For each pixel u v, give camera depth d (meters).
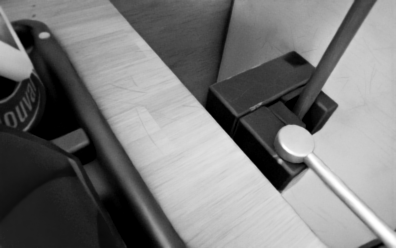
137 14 0.541
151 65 0.218
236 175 0.168
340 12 0.448
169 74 0.214
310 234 0.151
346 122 0.522
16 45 0.123
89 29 0.237
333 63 0.237
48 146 0.094
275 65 0.309
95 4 0.261
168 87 0.206
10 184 0.069
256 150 0.253
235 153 0.177
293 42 0.547
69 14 0.247
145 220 0.122
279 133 0.232
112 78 0.205
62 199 0.077
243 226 0.149
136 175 0.136
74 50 0.218
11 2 0.248
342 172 0.579
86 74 0.204
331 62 0.237
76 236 0.070
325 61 0.239
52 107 0.175
